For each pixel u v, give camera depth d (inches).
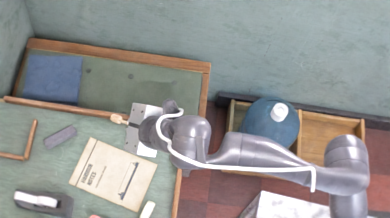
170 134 38.42
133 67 72.07
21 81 69.23
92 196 52.87
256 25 68.36
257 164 36.37
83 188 52.97
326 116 88.38
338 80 79.34
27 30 72.60
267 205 62.46
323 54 72.88
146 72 71.94
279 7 63.95
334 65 75.30
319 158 87.54
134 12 68.75
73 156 54.52
